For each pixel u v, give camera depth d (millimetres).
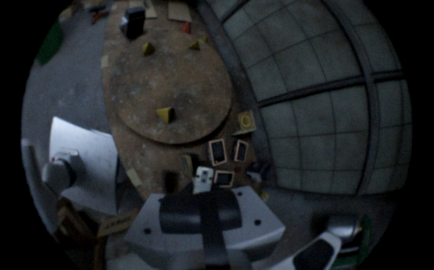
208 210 68
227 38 468
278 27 280
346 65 157
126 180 717
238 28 405
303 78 315
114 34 227
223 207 72
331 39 155
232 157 510
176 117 351
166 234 55
